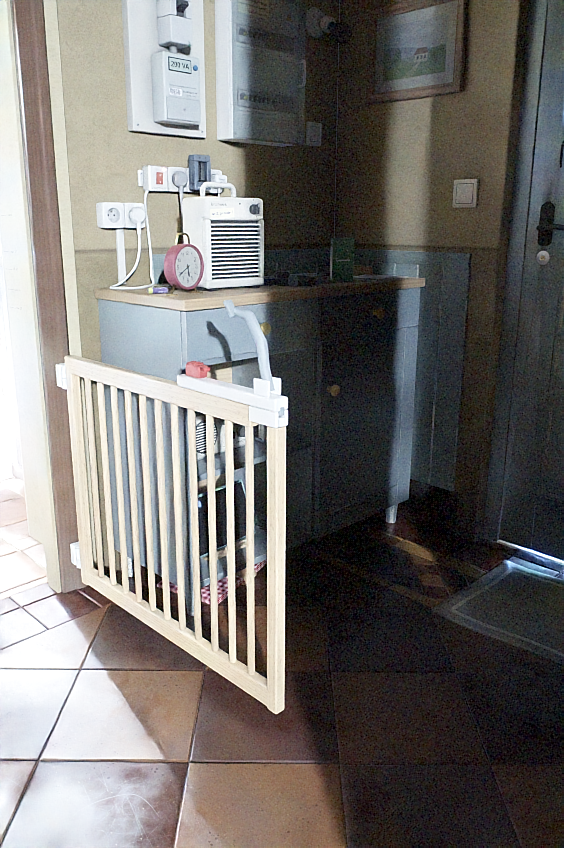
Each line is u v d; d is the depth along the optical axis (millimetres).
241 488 2162
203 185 1845
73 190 1857
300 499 2209
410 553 2324
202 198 1788
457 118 2160
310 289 1951
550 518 2244
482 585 2102
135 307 1823
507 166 2087
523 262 2152
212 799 1329
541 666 1730
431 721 1539
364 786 1362
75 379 1849
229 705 1587
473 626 1889
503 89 2043
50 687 1645
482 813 1300
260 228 1904
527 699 1610
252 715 1555
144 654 1772
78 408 1872
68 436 1963
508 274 2190
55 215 1812
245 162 2237
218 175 2088
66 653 1775
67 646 1804
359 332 2152
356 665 1732
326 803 1320
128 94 1900
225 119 2102
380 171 2393
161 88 1896
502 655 1774
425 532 2474
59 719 1540
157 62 1888
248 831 1259
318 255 2527
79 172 1859
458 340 2289
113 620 1922
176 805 1316
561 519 2218
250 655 1516
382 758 1432
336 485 2232
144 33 1881
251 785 1362
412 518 2552
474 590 2073
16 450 2956
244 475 2384
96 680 1671
